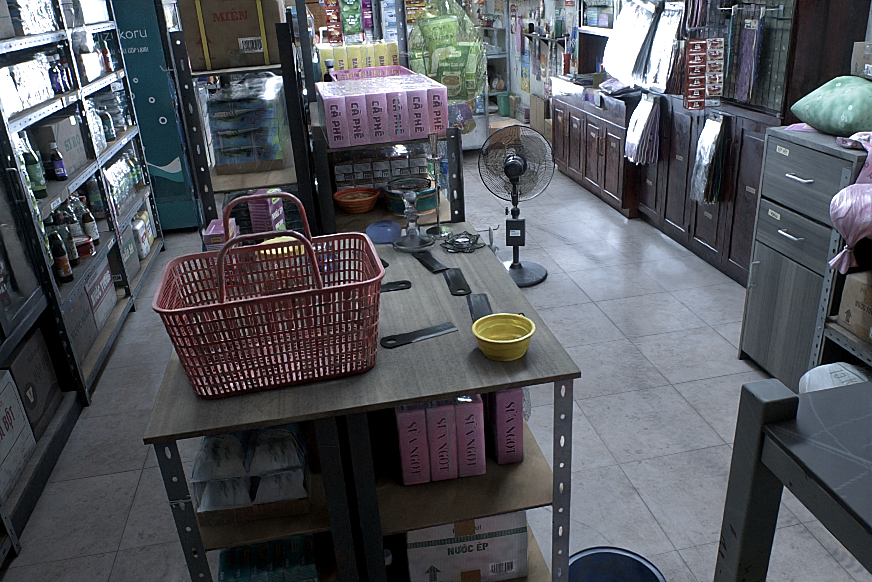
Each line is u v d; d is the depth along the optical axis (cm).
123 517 248.9
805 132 271.0
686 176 433.8
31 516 251.5
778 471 32.3
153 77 496.1
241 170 227.1
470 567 167.2
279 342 131.3
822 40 323.6
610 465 260.5
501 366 139.5
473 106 687.8
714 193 398.9
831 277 246.0
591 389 308.7
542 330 152.5
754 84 354.4
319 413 128.3
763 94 348.3
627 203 509.9
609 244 469.7
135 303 424.7
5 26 290.4
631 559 189.8
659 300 386.8
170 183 526.7
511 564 169.0
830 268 245.9
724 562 37.9
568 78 593.0
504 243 482.9
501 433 158.4
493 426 161.7
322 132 236.0
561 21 704.5
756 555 36.5
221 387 137.4
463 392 132.5
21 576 224.8
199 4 197.2
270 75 304.5
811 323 270.4
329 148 212.0
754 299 306.1
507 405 155.7
